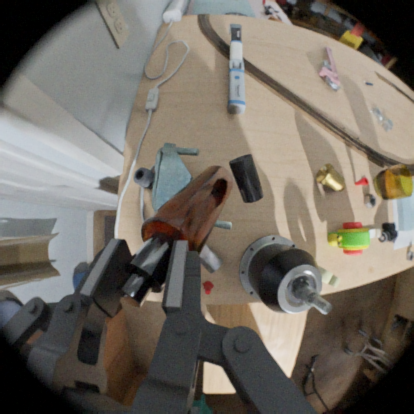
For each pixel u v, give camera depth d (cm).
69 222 102.8
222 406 112.4
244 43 31.2
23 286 53.6
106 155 22.3
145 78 30.2
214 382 39.0
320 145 28.2
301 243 26.6
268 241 22.3
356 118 29.0
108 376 71.1
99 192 49.7
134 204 27.5
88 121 17.4
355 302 122.4
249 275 20.5
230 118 28.8
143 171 23.4
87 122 17.3
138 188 27.8
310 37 32.2
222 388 38.6
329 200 27.2
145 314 125.3
